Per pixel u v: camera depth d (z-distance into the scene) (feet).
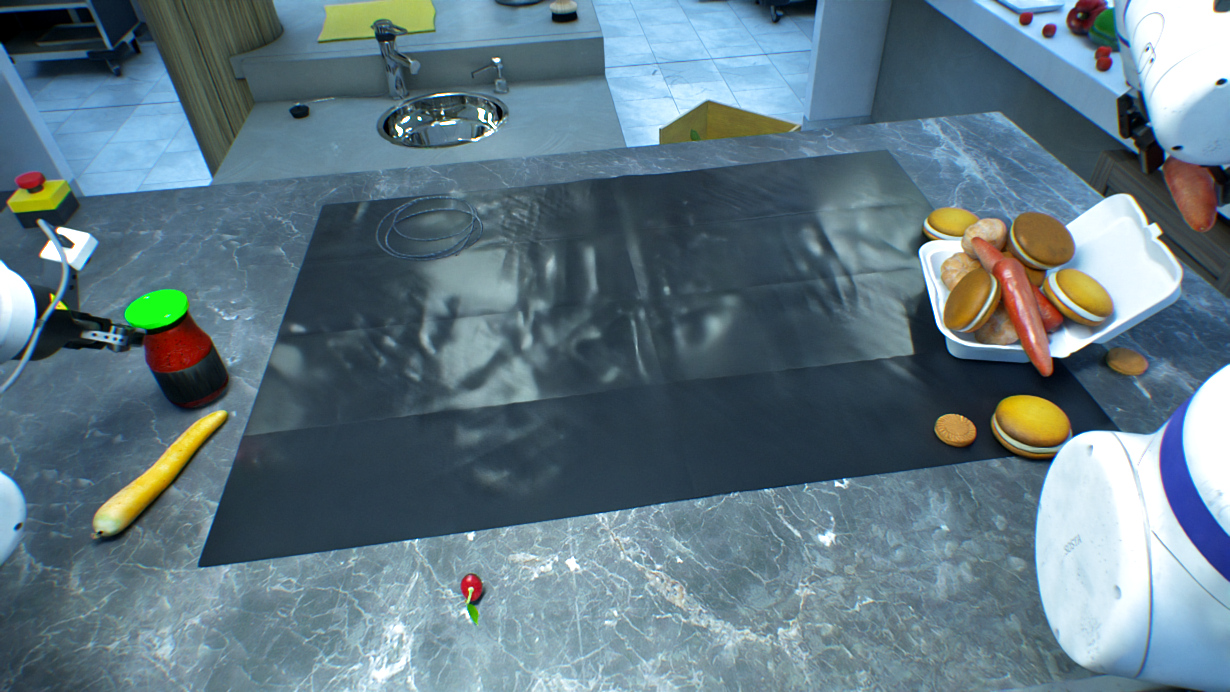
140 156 11.767
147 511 2.901
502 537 2.755
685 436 3.084
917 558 2.634
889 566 2.614
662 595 2.559
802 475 2.917
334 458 3.063
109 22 13.924
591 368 3.410
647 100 12.724
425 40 6.689
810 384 3.287
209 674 2.412
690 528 2.756
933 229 4.011
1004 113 8.056
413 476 2.979
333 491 2.937
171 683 2.395
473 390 3.330
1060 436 2.877
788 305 3.700
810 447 3.021
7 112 9.740
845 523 2.751
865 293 3.749
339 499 2.907
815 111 11.100
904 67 10.090
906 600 2.518
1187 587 1.449
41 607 2.613
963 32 8.653
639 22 15.600
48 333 2.456
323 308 3.810
